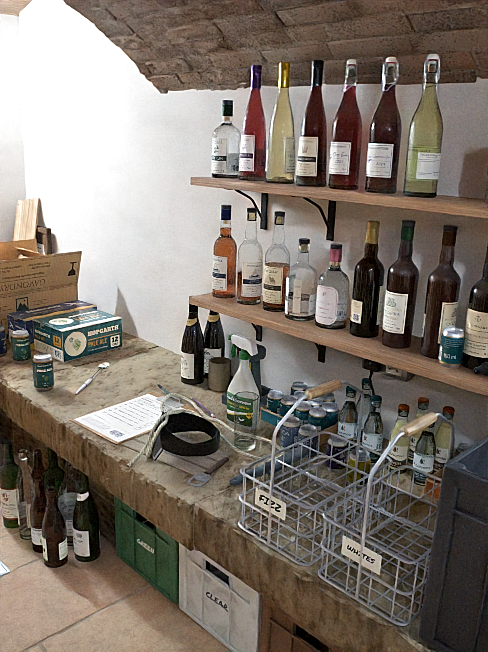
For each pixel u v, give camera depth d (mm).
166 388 2126
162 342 2534
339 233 1807
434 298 1462
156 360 2387
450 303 1455
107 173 2601
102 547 1995
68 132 2769
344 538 1138
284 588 1281
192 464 1623
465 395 1609
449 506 961
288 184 1717
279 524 1263
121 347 2522
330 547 1312
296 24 1580
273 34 1667
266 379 2135
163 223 2393
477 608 964
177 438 1631
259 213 1981
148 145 2374
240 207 2079
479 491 920
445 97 1510
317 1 1463
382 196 1442
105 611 1720
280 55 1727
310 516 1424
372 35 1493
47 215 3037
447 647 1012
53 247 3051
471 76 1440
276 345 2072
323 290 1689
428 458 1535
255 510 1436
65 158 2822
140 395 2056
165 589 1776
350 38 1541
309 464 1513
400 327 1547
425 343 1503
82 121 2670
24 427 2049
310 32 1589
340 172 1575
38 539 1936
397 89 1599
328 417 1788
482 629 963
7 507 2043
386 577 1219
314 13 1505
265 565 1304
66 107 2746
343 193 1517
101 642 1610
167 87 2222
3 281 2446
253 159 1798
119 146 2510
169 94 2237
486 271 1387
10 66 2963
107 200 2640
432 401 1683
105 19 1987
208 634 1653
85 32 2552
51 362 2047
